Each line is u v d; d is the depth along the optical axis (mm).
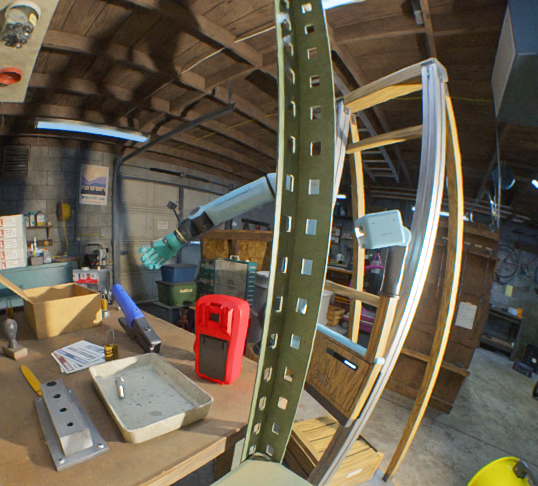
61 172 2874
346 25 691
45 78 1282
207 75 1574
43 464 222
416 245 456
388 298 471
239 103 1934
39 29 275
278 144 177
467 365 1391
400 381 1881
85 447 246
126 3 687
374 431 1451
